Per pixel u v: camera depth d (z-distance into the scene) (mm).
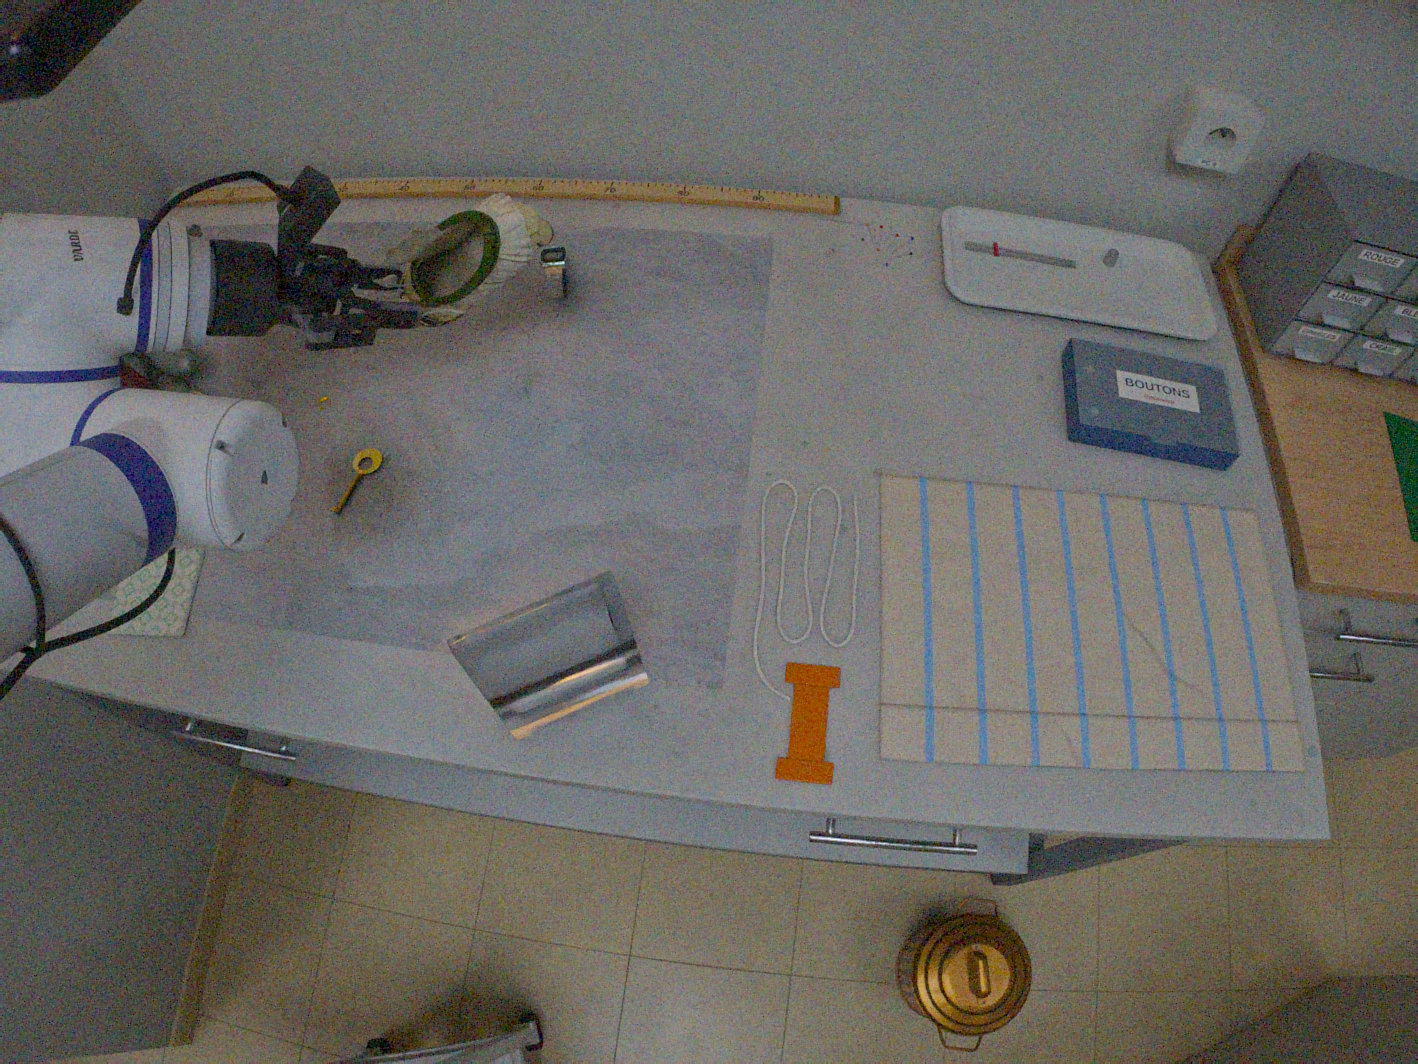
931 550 801
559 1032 1373
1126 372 855
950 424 871
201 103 987
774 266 981
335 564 804
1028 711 723
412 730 727
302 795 1572
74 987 1044
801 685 739
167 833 1301
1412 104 740
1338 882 1435
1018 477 840
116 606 775
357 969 1418
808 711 728
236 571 802
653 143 1020
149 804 1250
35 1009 956
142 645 765
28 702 972
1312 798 675
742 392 891
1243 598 770
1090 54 804
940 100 901
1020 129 916
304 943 1437
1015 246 997
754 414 878
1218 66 776
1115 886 1466
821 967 1423
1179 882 1461
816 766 705
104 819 1135
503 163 1072
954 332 931
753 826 1336
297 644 765
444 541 814
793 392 891
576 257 993
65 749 1048
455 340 934
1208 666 738
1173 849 1492
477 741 722
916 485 834
